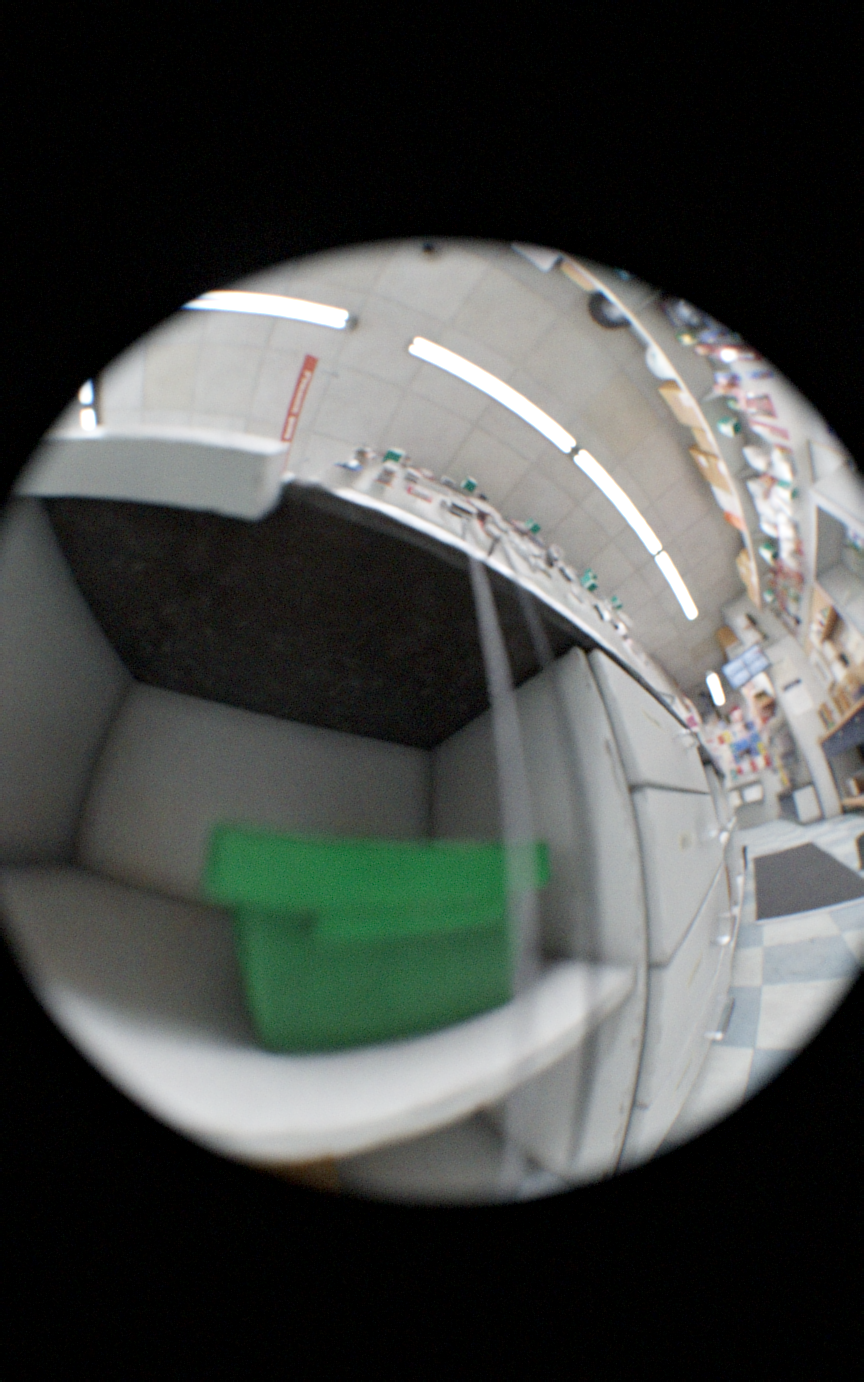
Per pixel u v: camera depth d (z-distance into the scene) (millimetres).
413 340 612
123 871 188
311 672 323
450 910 117
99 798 201
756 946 334
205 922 187
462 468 1598
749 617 1962
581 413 1032
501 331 550
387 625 259
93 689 193
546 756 290
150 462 56
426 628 265
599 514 1824
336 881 98
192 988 76
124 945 74
